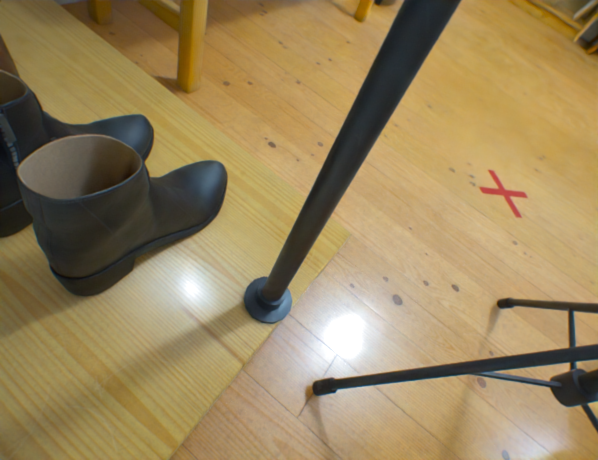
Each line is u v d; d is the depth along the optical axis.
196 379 0.384
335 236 0.564
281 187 0.587
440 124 1.158
